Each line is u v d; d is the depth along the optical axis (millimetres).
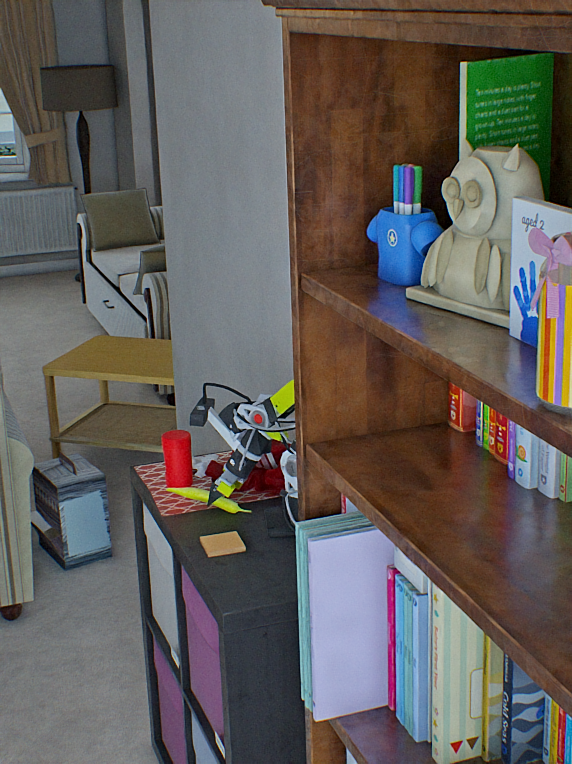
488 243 1351
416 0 1143
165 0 3568
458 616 1569
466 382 1201
